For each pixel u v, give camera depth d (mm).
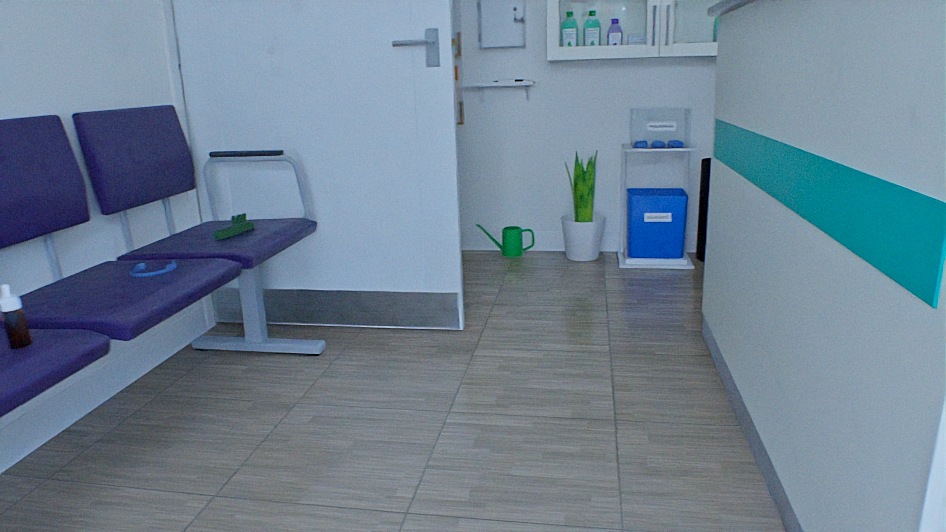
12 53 1617
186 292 1511
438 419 1793
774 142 1401
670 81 3150
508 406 1850
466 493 1467
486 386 1975
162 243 1989
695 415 1762
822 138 1120
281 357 2233
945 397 716
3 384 1044
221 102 2317
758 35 1552
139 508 1443
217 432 1759
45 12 1716
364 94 2224
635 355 2152
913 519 778
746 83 1672
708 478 1485
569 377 2014
